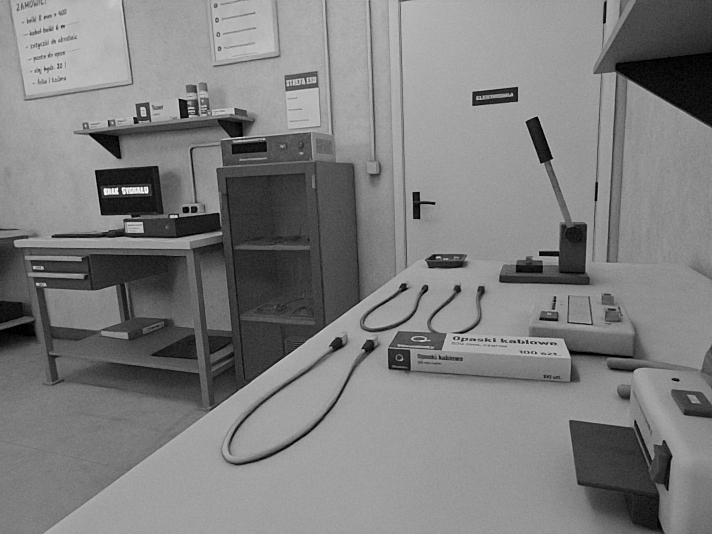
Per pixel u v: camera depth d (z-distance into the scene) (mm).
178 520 346
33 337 3835
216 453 432
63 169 3422
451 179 2460
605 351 610
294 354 676
